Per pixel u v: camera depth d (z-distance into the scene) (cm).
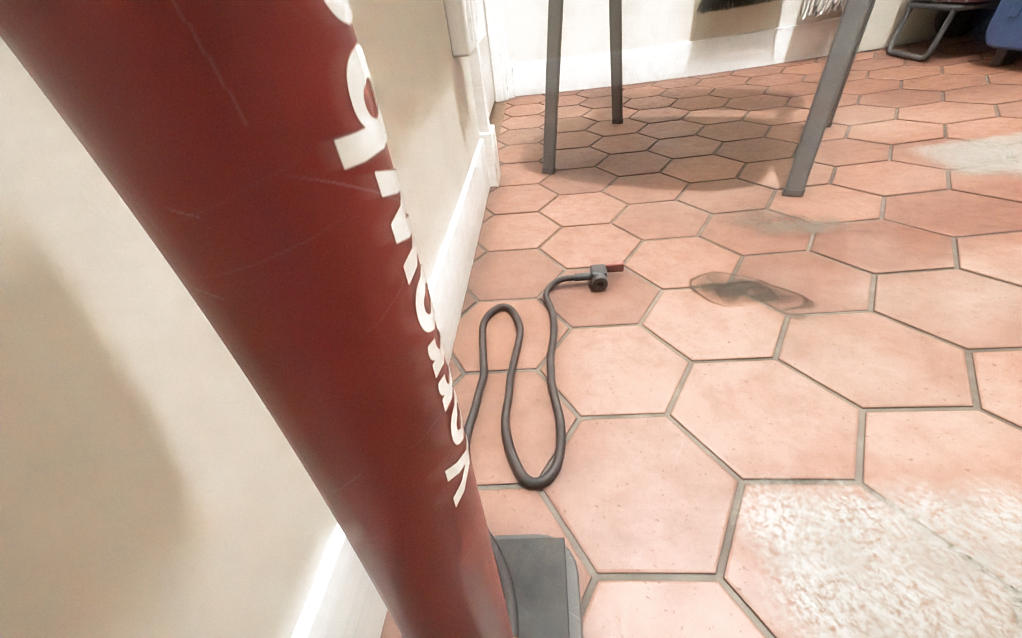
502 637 15.7
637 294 64.3
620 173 102.7
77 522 14.6
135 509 16.3
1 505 13.0
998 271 60.9
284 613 23.8
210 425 19.4
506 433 45.0
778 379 49.2
